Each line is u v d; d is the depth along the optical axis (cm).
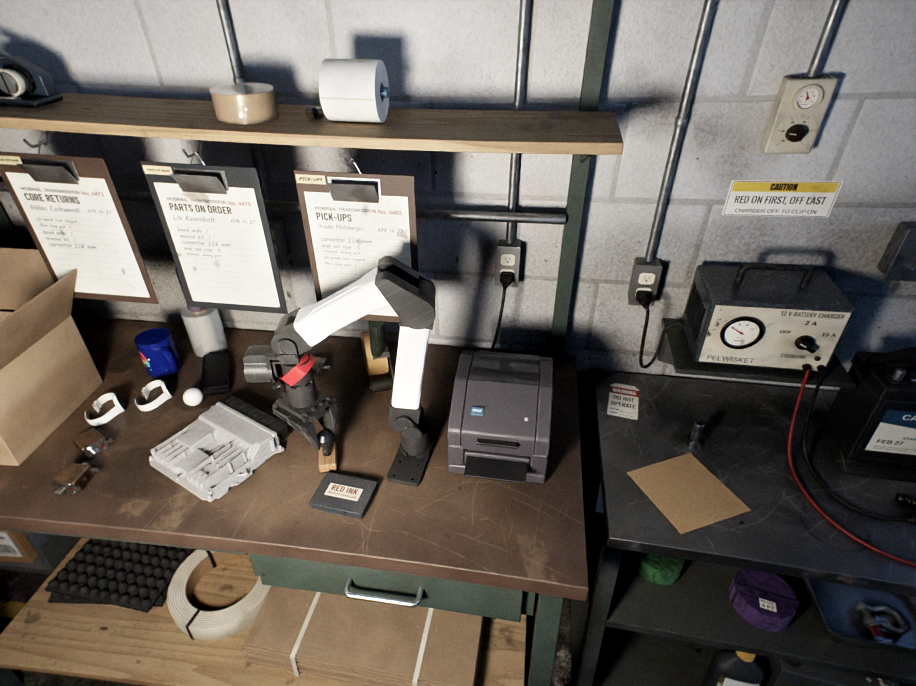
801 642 126.5
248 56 124.5
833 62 108.9
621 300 142.6
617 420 137.9
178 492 117.3
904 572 106.1
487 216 128.2
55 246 125.6
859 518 115.2
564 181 128.1
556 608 107.9
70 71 133.2
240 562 181.8
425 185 133.8
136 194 140.4
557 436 127.9
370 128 107.3
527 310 148.6
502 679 152.4
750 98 114.1
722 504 117.4
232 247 118.3
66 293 128.4
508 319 151.1
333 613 157.9
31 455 127.2
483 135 102.3
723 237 129.8
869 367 119.8
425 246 142.8
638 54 112.4
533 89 118.6
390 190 105.5
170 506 114.5
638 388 147.6
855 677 139.8
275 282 121.6
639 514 115.6
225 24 118.8
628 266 137.2
